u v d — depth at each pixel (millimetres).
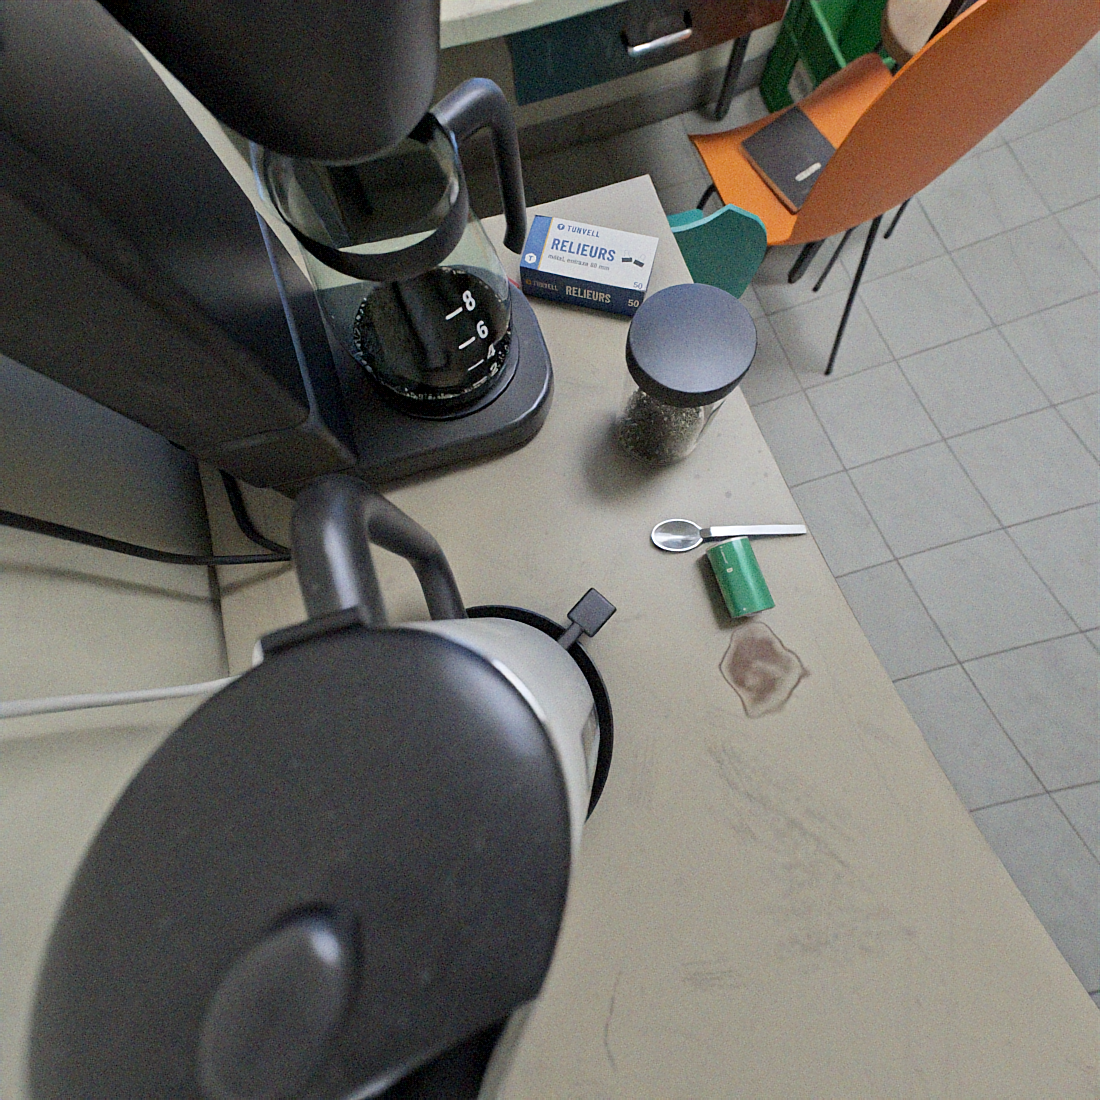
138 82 236
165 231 202
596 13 775
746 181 1022
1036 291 1491
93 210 169
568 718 162
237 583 351
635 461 382
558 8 731
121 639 286
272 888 107
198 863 110
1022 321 1466
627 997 288
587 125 1608
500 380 353
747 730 326
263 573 353
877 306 1488
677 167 1632
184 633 327
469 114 256
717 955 293
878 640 1213
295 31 152
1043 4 657
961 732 1159
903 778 320
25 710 206
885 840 311
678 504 371
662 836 308
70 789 246
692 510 370
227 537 360
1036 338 1451
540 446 385
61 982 108
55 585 265
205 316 206
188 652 325
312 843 109
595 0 738
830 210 866
